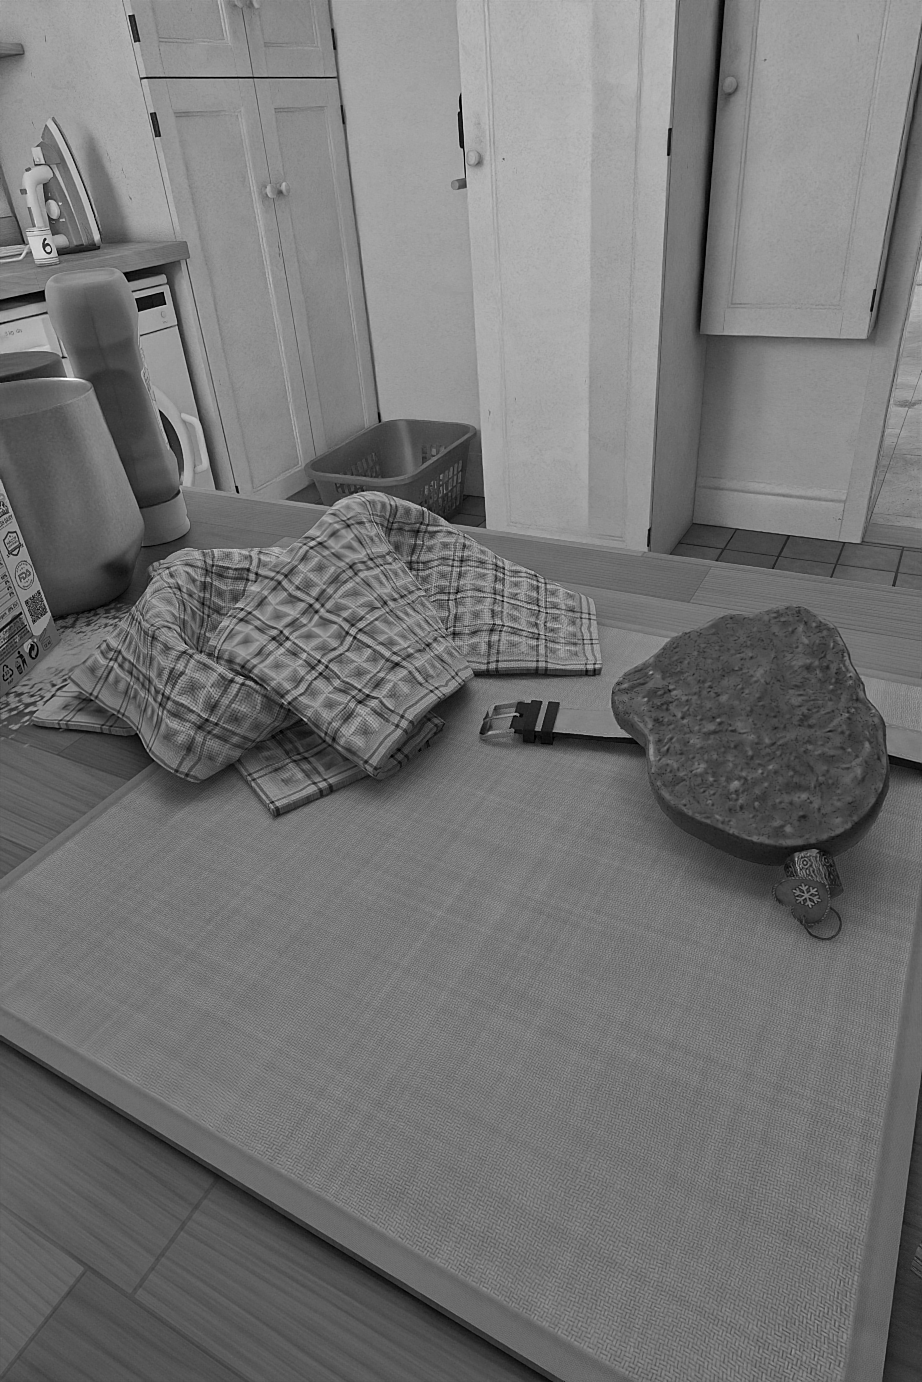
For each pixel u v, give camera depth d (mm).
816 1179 185
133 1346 172
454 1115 202
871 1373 156
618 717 282
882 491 2875
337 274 2773
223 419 2453
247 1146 199
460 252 2692
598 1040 216
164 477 489
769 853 247
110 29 1993
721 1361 159
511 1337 165
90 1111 214
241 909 261
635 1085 205
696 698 271
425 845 279
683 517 2640
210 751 304
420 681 315
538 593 394
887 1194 181
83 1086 216
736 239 2172
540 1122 199
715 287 2246
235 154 2306
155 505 513
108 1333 174
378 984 235
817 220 2074
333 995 233
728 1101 200
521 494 2477
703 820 253
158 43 2025
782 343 2395
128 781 318
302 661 317
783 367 2425
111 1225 191
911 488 2879
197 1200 194
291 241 2546
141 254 2077
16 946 255
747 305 2237
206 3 2128
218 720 305
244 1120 205
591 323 2135
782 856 246
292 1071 215
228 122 2263
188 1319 175
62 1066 220
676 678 278
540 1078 209
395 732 300
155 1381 166
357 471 2899
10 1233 191
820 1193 182
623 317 2092
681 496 2566
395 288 2857
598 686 349
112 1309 177
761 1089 202
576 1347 162
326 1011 229
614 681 351
